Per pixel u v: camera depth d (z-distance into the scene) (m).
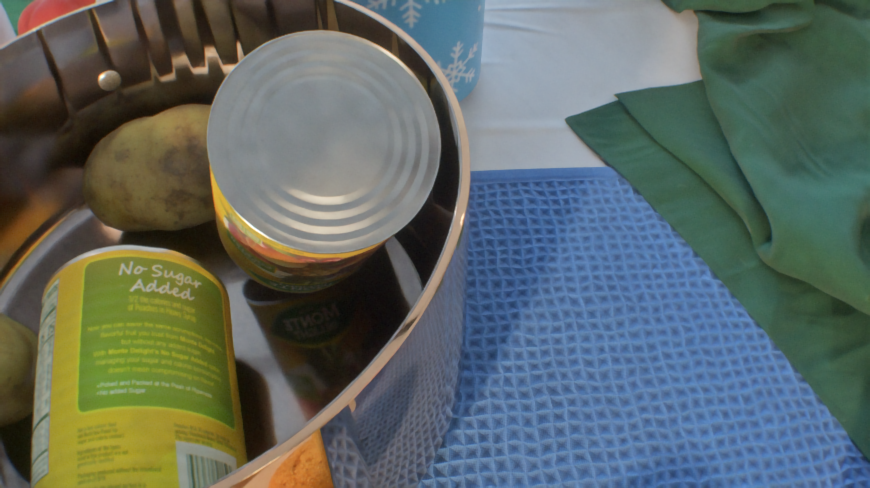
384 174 0.218
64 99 0.295
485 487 0.250
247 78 0.211
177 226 0.311
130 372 0.194
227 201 0.201
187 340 0.214
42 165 0.305
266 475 0.143
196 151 0.299
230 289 0.304
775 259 0.308
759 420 0.266
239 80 0.210
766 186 0.325
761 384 0.278
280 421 0.262
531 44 0.445
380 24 0.251
